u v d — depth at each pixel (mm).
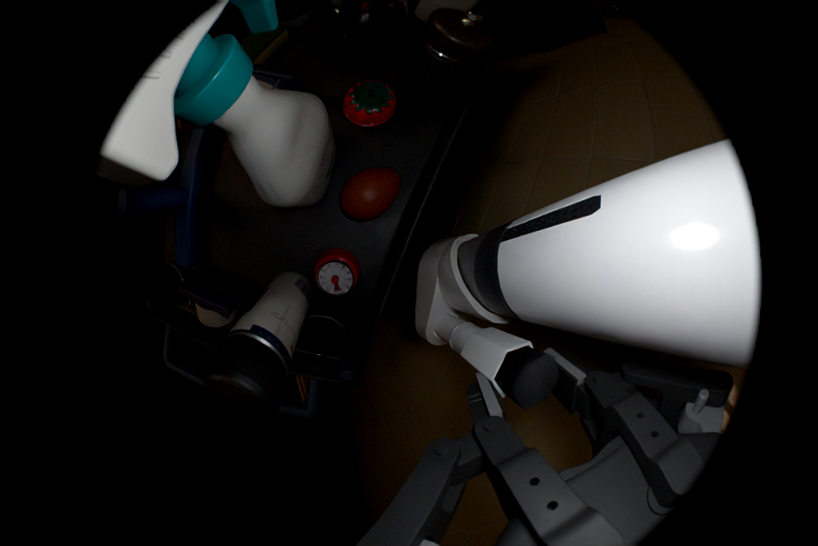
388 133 213
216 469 1019
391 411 556
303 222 225
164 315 136
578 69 149
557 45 161
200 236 167
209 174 141
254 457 1477
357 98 136
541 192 275
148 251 101
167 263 131
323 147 131
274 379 105
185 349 754
